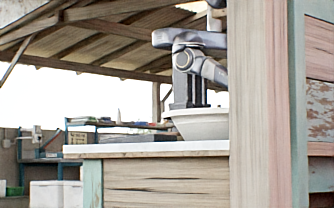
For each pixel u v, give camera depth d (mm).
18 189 8018
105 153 1894
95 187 1961
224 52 3225
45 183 6018
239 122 1492
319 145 1824
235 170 1491
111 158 1945
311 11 1831
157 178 1850
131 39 8816
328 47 1895
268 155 1449
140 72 9819
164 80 10214
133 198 1892
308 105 1790
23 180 7978
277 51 1502
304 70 1730
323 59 1868
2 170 7861
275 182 1461
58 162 7643
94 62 9315
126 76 9591
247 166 1474
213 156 1755
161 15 8269
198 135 1799
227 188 1725
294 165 1683
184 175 1801
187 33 3002
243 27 1500
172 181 1821
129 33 8072
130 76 9654
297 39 1711
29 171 8155
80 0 7218
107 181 1948
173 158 1824
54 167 8450
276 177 1466
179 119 1824
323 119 1849
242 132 1486
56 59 8628
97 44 8728
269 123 1458
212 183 1751
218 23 3208
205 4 8285
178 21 8588
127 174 1909
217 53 3252
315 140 1809
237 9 1512
